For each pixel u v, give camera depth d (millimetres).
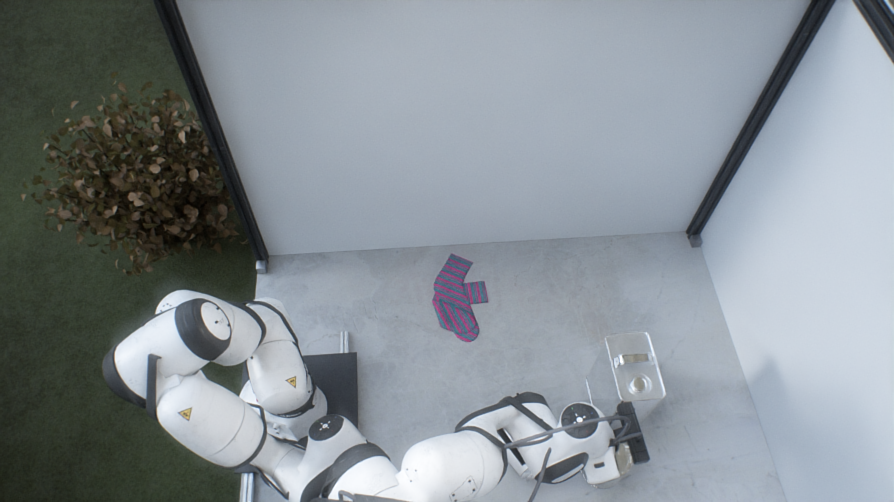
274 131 1553
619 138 1672
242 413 1111
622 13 1356
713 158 1768
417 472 1056
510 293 1923
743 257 1767
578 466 1290
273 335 1382
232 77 1411
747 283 1754
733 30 1415
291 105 1491
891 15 1176
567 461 1275
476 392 1761
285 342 1388
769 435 1686
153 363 1048
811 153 1447
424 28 1347
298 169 1670
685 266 1984
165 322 1065
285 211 1807
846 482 1389
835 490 1428
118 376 1072
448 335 1848
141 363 1061
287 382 1338
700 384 1784
